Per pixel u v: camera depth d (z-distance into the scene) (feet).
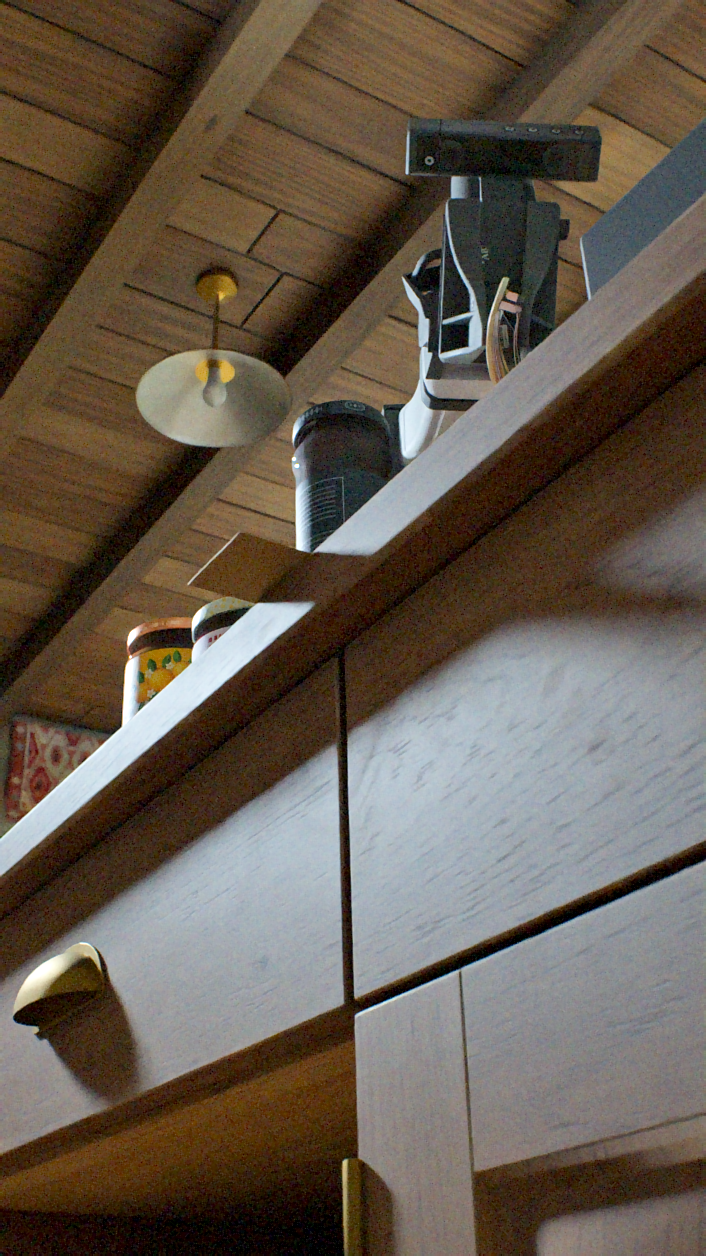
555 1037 1.454
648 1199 1.319
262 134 9.438
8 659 15.723
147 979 2.348
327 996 1.852
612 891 1.450
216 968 2.143
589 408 1.596
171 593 14.610
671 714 1.423
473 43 8.845
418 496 1.800
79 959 2.546
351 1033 1.903
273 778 2.134
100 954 2.547
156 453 12.520
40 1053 2.685
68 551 13.846
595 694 1.534
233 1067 2.100
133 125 9.329
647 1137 1.313
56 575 14.222
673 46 8.895
